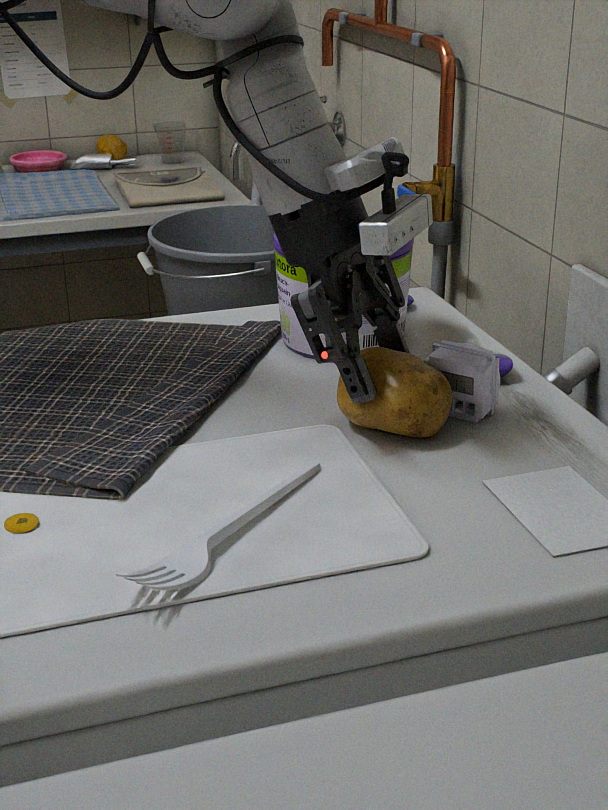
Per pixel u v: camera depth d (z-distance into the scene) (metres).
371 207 1.707
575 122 1.113
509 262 1.290
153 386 1.004
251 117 0.838
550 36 1.137
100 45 2.487
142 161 2.538
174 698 0.638
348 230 0.856
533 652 0.711
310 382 1.015
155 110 2.580
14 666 0.646
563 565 0.736
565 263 1.168
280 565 0.733
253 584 0.713
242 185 2.486
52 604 0.696
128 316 2.763
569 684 0.626
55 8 2.427
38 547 0.757
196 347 1.089
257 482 0.837
